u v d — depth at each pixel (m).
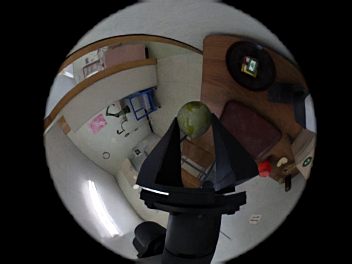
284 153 0.125
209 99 0.304
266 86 0.106
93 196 0.468
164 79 1.206
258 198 0.298
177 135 0.096
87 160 1.018
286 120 0.094
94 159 1.300
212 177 1.689
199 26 0.083
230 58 0.135
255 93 0.162
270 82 0.087
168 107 1.606
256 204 0.264
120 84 0.822
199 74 0.817
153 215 1.314
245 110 0.219
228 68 0.158
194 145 0.964
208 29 0.091
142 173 0.053
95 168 1.214
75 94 0.258
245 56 0.101
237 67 0.147
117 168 2.153
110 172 1.899
